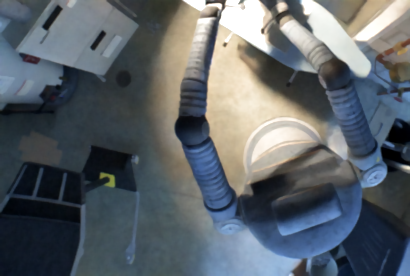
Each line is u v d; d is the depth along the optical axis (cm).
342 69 89.0
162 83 214.2
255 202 89.6
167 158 192.7
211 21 99.4
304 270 161.5
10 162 185.4
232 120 204.5
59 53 152.1
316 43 100.8
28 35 124.4
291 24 120.7
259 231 80.0
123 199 178.9
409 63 141.6
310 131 184.4
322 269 159.0
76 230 114.2
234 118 205.1
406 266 101.0
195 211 177.9
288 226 66.7
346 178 89.8
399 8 123.0
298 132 172.3
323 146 129.3
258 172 109.4
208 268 162.0
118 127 200.1
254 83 214.9
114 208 176.0
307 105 208.5
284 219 67.4
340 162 106.3
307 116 205.4
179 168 190.1
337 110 91.0
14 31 123.9
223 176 84.2
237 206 90.1
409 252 102.9
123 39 214.8
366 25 182.4
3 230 114.2
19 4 119.5
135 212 169.7
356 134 89.7
